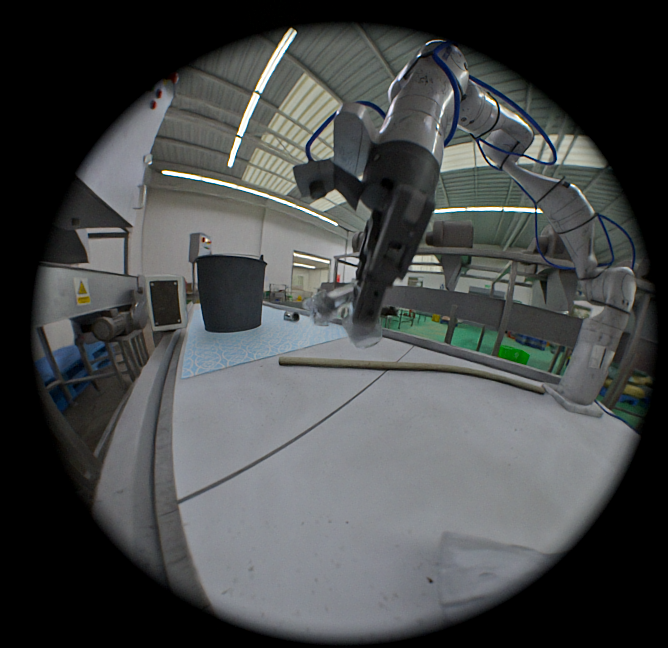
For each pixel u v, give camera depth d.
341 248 10.265
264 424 0.153
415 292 1.270
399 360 0.386
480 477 0.088
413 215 0.069
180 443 0.092
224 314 0.431
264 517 0.062
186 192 3.128
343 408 0.202
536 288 0.854
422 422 0.177
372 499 0.086
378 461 0.124
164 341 0.248
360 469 0.115
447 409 0.200
